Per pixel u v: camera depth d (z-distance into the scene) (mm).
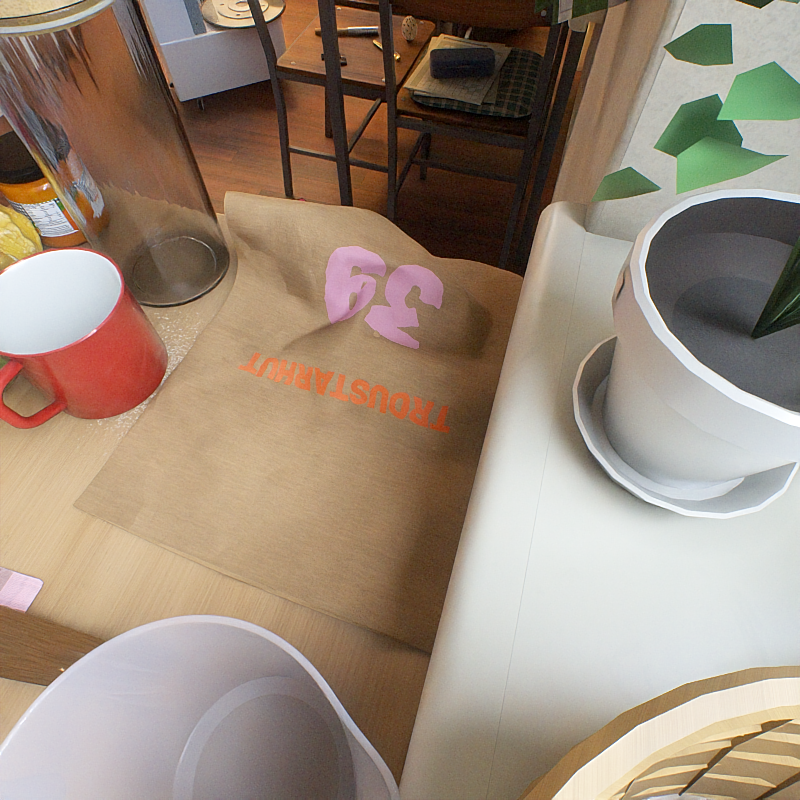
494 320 437
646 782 168
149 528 348
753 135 263
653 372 177
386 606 319
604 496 246
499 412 276
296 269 414
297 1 2513
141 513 353
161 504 355
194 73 1935
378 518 346
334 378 391
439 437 374
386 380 379
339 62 1284
